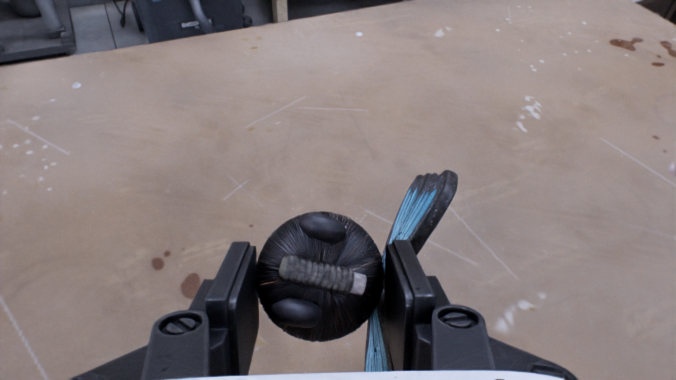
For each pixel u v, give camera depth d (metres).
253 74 0.529
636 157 0.471
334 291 0.133
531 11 0.671
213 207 0.396
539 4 0.687
